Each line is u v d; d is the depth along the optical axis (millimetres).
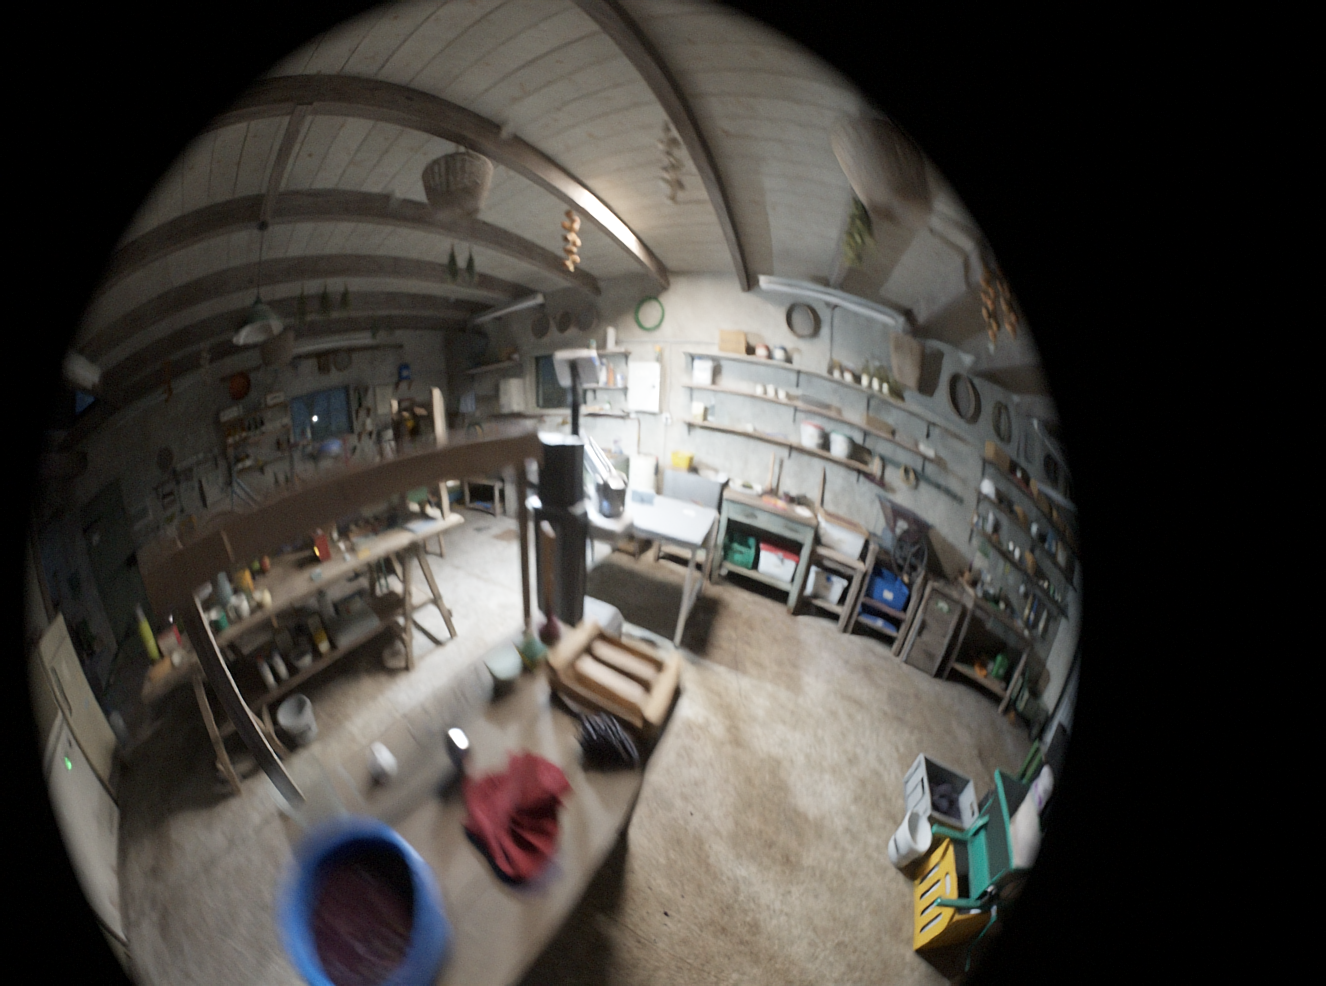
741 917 796
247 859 796
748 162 642
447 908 315
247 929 543
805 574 2266
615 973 724
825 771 1211
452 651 2143
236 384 2276
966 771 699
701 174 774
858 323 1431
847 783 1110
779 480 2578
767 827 1072
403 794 560
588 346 3180
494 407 4591
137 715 1057
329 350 3220
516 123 669
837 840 900
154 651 690
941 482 1318
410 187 1020
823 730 1423
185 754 1064
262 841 901
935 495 1409
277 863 851
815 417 2112
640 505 2357
